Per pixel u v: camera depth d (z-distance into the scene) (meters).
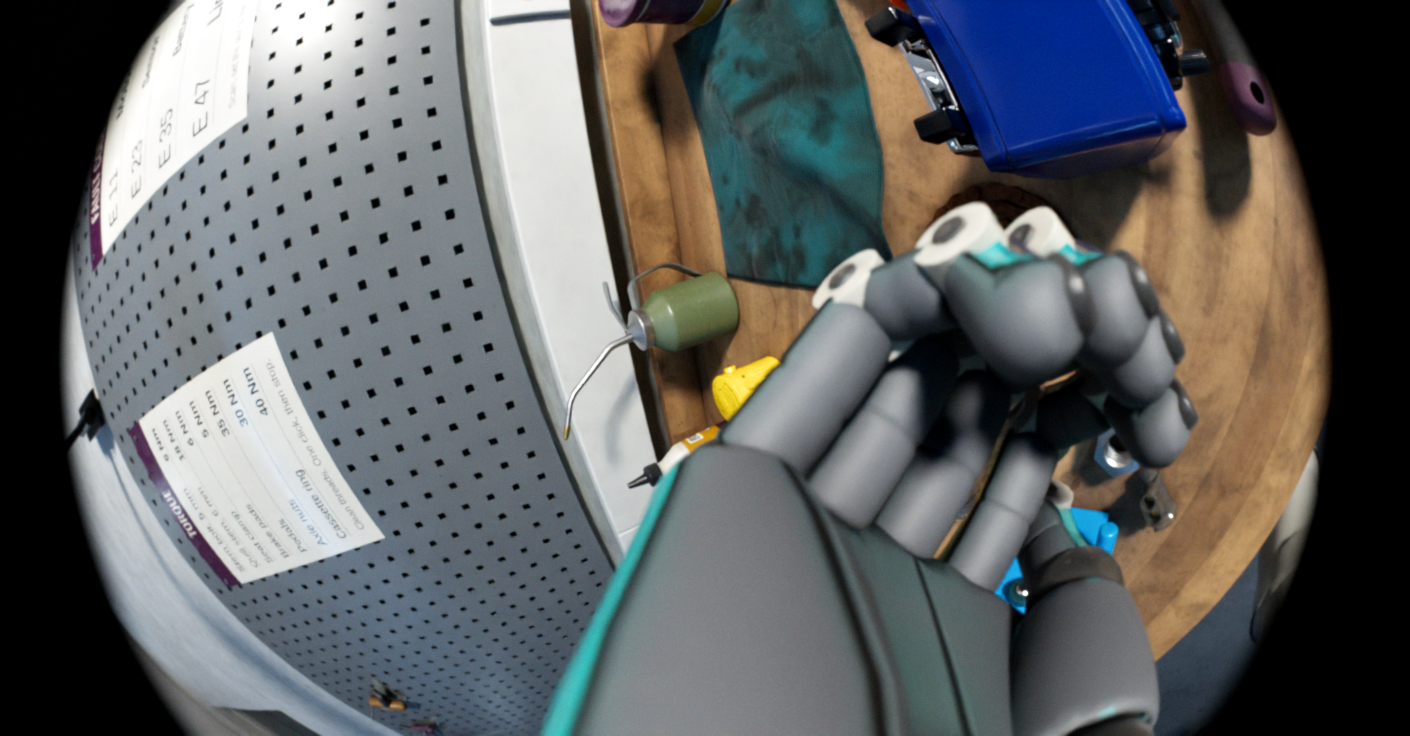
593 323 0.420
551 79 0.306
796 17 0.204
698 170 0.386
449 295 0.360
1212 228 0.051
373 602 0.382
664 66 0.360
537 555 0.516
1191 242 0.065
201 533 0.185
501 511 0.465
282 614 0.281
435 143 0.310
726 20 0.256
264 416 0.258
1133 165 0.082
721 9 0.251
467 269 0.362
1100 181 0.102
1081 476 0.148
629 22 0.240
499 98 0.289
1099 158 0.061
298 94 0.185
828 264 0.284
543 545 0.517
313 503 0.312
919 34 0.074
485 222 0.370
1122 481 0.121
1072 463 0.153
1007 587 0.134
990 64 0.060
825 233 0.275
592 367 0.377
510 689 0.576
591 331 0.421
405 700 0.442
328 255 0.271
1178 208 0.067
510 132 0.307
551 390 0.473
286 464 0.283
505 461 0.450
